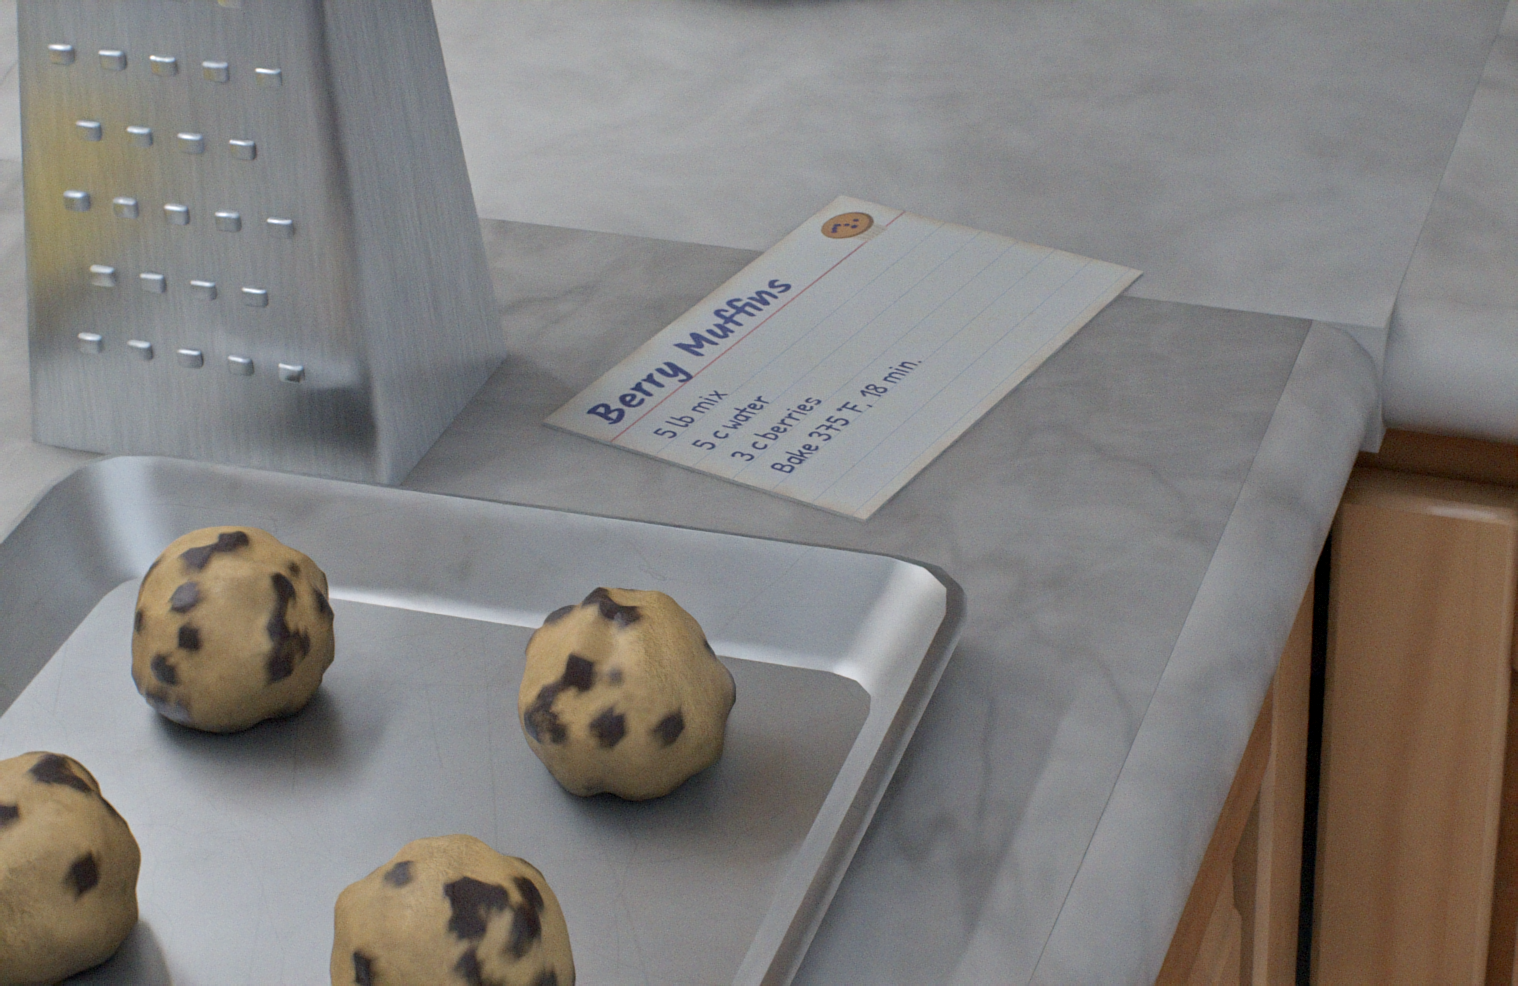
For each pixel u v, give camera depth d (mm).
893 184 1067
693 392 963
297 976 755
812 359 975
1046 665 845
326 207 892
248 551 828
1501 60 1125
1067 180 1064
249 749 828
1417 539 1031
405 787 812
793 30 1167
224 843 796
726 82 1134
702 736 794
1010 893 771
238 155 892
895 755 778
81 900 740
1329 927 1112
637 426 948
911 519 904
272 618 820
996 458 928
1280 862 1055
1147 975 770
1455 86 1110
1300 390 953
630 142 1100
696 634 802
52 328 938
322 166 887
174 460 897
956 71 1134
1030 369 965
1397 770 1074
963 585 877
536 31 1176
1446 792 1072
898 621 838
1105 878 776
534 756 820
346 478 925
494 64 1154
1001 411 949
